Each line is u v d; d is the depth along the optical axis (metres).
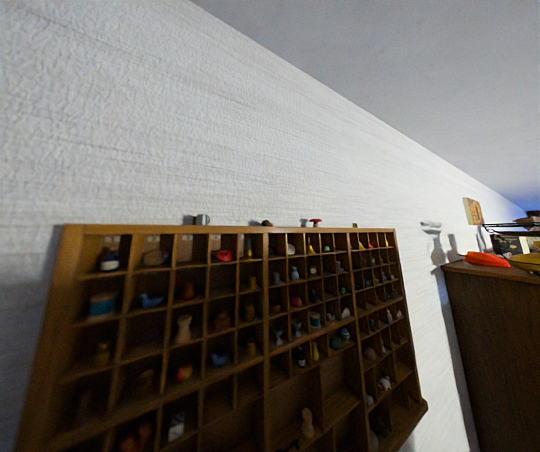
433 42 0.371
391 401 0.375
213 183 0.267
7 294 0.153
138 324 0.188
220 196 0.269
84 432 0.134
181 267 0.190
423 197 0.715
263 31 0.350
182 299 0.198
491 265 0.645
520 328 0.514
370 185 0.511
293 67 0.422
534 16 0.327
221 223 0.263
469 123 0.651
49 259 0.169
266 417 0.205
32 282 0.161
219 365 0.194
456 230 0.868
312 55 0.398
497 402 0.542
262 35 0.357
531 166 1.087
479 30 0.349
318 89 0.460
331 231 0.321
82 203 0.188
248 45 0.357
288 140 0.368
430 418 0.456
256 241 0.269
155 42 0.260
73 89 0.201
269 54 0.386
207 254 0.210
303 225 0.347
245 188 0.294
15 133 0.172
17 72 0.180
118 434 0.165
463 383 0.597
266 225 0.265
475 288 0.600
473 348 0.595
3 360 0.146
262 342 0.222
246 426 0.224
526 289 0.509
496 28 0.346
